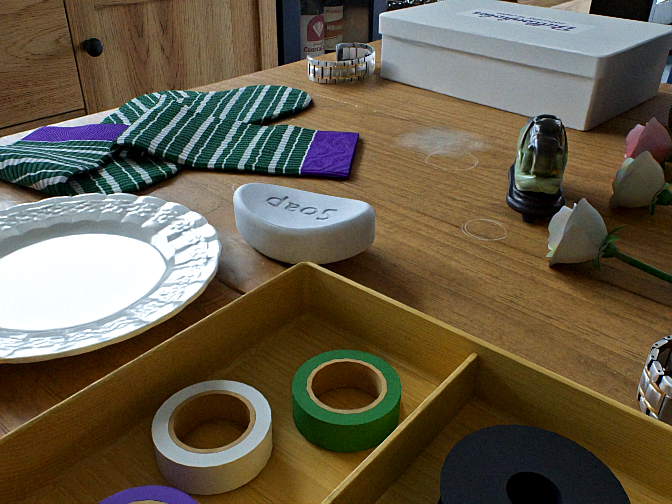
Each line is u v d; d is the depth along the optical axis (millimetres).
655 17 3273
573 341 328
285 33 1616
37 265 373
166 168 496
